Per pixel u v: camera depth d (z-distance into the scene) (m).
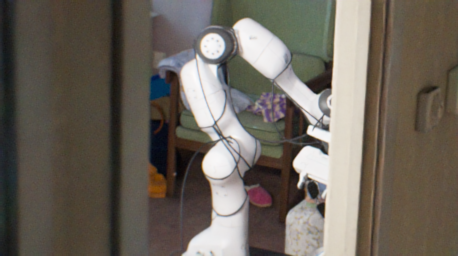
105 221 1.719
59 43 1.559
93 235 1.697
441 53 2.967
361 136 2.651
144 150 1.755
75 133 1.621
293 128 6.116
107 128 1.689
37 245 1.553
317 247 4.774
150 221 6.102
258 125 6.166
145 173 1.766
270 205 6.388
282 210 6.190
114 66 1.678
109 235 1.734
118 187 1.716
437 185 3.095
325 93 3.886
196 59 3.811
